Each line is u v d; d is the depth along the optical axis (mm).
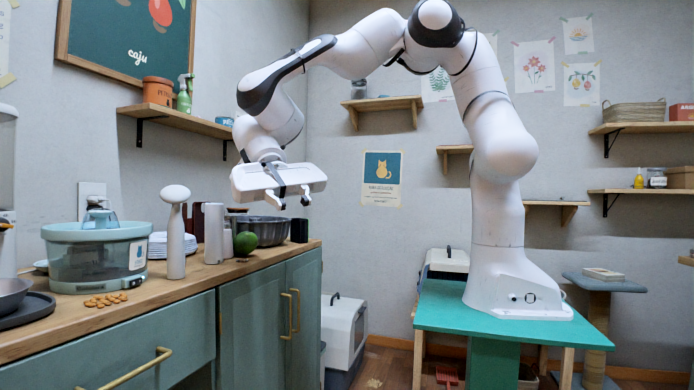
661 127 1338
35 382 351
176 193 615
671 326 1438
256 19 1525
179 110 1009
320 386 1266
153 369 520
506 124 591
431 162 1849
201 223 1109
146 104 828
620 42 1514
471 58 633
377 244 1961
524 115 1678
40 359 358
